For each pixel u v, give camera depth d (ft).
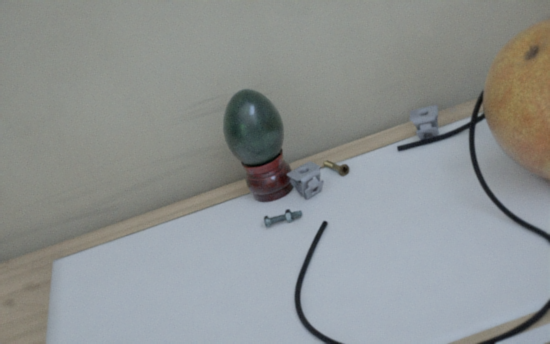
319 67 2.643
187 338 2.222
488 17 2.649
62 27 2.525
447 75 2.692
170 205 2.662
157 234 2.571
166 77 2.603
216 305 2.285
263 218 2.499
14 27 2.510
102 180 2.680
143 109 2.625
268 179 2.523
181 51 2.584
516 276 2.089
